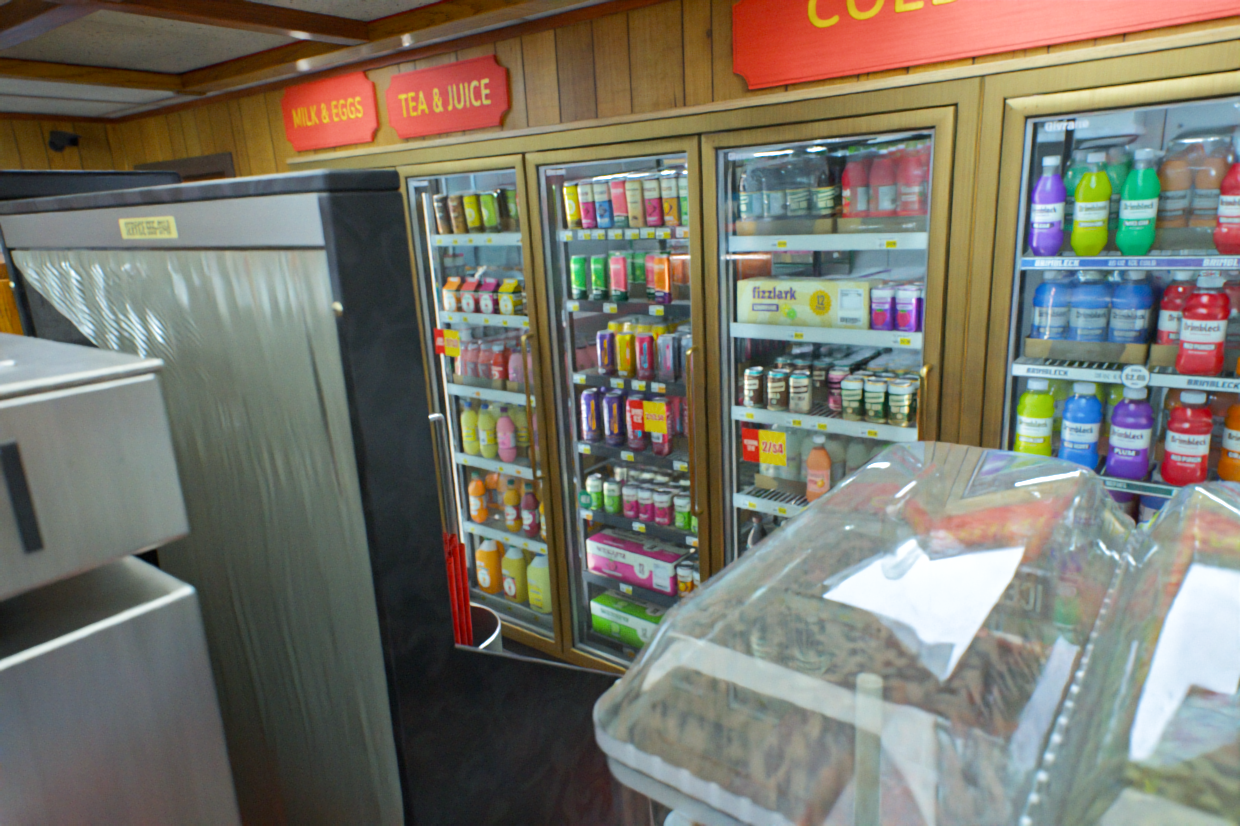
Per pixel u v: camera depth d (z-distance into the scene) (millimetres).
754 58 2073
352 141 3147
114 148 4337
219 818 442
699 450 2462
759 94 2103
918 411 1967
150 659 403
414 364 488
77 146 4061
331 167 3274
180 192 526
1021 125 1740
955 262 1893
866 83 1918
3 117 3946
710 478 2461
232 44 1242
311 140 3307
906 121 1878
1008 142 1762
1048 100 1700
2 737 359
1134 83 1652
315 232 447
